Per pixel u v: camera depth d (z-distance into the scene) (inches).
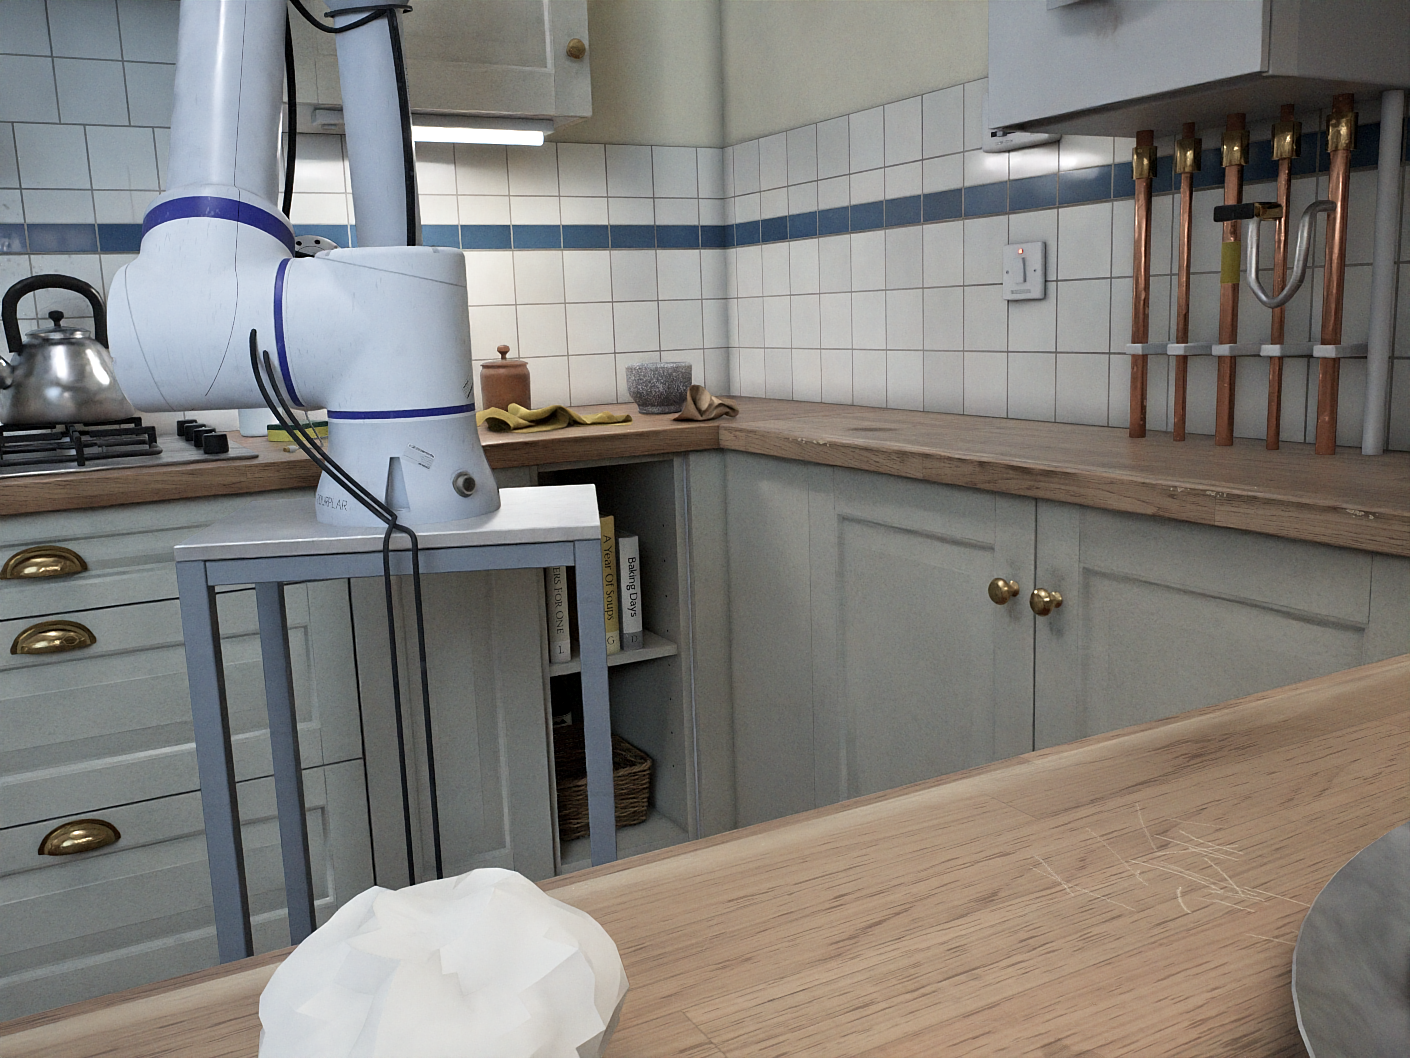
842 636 74.85
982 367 80.86
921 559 66.96
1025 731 61.09
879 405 91.14
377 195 63.67
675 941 14.78
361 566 48.62
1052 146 73.30
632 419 86.35
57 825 67.80
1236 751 20.28
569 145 100.04
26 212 82.54
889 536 69.54
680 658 86.48
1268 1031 12.56
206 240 50.38
